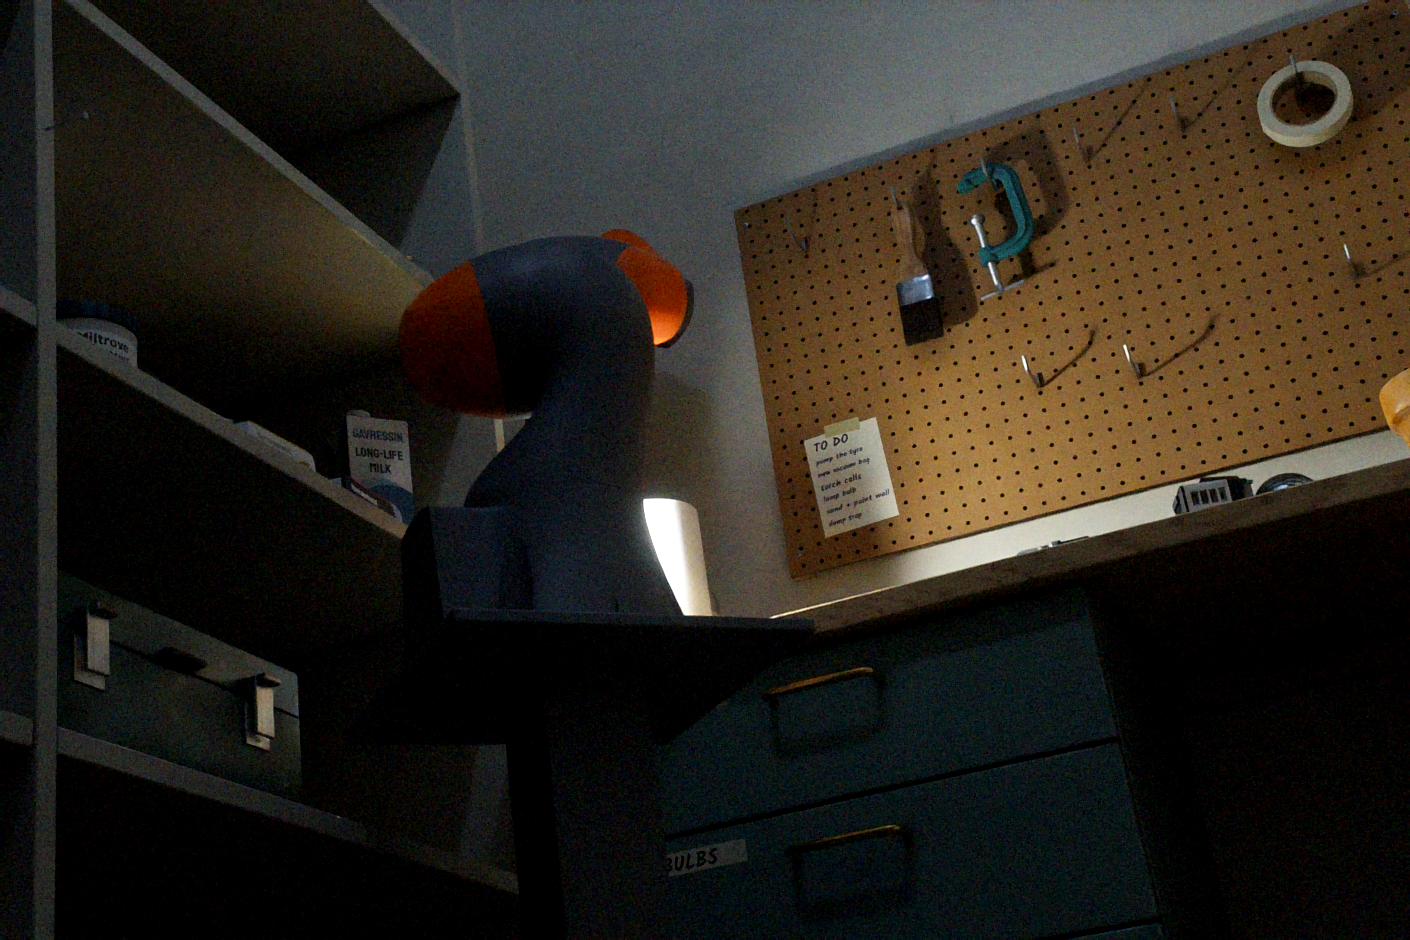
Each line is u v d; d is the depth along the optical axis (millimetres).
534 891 1781
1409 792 2392
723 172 3049
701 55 3135
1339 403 2549
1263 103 2668
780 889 2148
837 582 2757
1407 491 2011
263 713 1873
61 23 1817
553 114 3210
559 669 1807
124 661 1714
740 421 2897
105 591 1715
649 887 1759
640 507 1904
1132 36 2857
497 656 1755
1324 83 2666
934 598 2155
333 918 2108
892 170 2908
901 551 2735
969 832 2090
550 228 3139
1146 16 2858
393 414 2449
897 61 2994
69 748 1516
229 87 2501
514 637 1716
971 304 2790
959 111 2925
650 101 3145
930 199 2869
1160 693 2426
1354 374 2554
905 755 2143
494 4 3331
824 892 2128
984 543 2693
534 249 1971
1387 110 2652
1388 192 2615
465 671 1780
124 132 1976
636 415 1930
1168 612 2272
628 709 1822
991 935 2047
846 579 2753
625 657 1800
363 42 2450
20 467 1579
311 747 2338
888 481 2750
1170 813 2237
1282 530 2071
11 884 1451
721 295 2979
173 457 1857
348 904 2060
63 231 2123
